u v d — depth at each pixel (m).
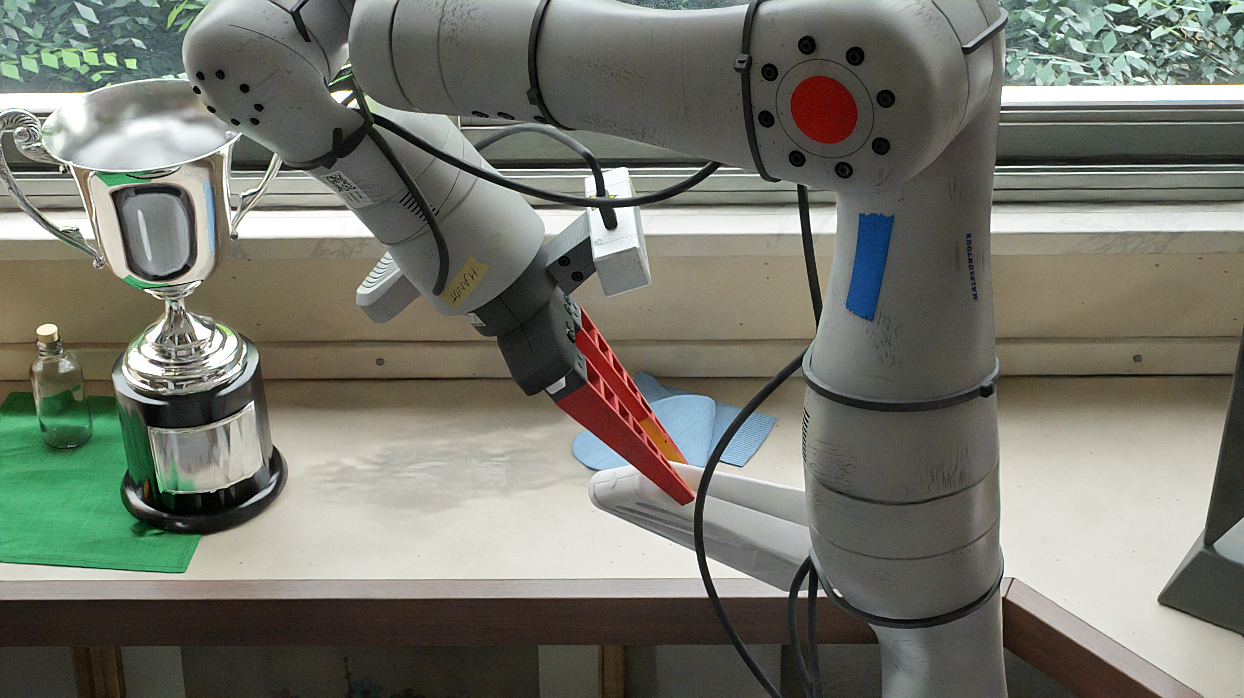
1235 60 4.101
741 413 0.951
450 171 0.967
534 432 1.509
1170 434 1.496
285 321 1.548
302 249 1.490
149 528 1.408
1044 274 1.518
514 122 1.527
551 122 0.850
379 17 0.872
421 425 1.519
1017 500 1.428
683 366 1.559
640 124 0.814
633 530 1.403
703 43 0.776
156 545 1.393
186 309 1.367
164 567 1.372
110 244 1.295
